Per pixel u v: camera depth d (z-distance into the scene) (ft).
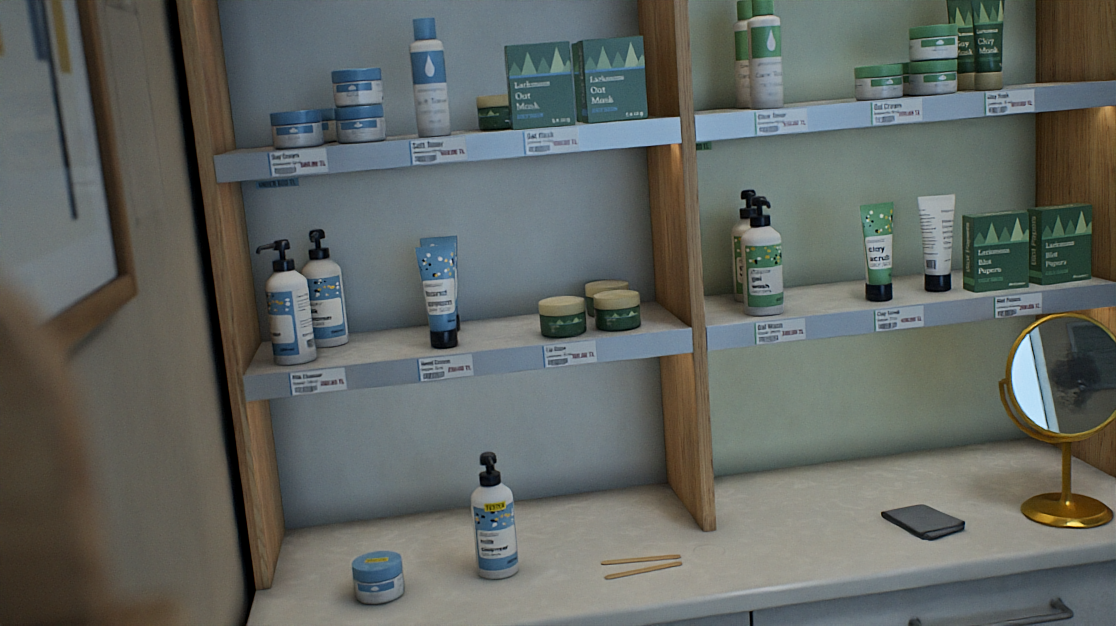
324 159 4.813
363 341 5.466
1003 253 5.453
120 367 3.382
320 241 5.382
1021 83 5.963
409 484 5.877
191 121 4.982
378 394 5.771
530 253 5.754
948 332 6.152
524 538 5.463
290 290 5.016
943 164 5.980
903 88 5.543
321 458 5.788
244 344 5.081
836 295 5.672
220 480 4.795
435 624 4.645
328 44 5.439
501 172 5.662
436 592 4.944
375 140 4.945
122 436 3.326
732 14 5.686
